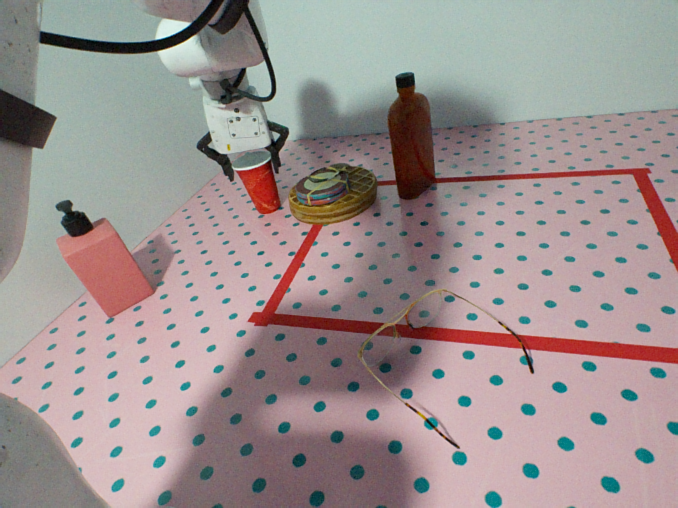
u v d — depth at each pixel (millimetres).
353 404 450
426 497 362
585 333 466
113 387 538
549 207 674
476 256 610
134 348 592
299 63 1032
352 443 415
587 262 556
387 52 960
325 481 390
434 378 457
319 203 746
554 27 843
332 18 948
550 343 464
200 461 431
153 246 825
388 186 839
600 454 363
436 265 611
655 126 827
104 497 419
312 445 421
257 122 707
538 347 463
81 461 458
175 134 932
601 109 911
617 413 388
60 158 690
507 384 434
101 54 756
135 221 835
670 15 782
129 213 821
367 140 1062
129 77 814
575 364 438
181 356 560
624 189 675
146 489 417
